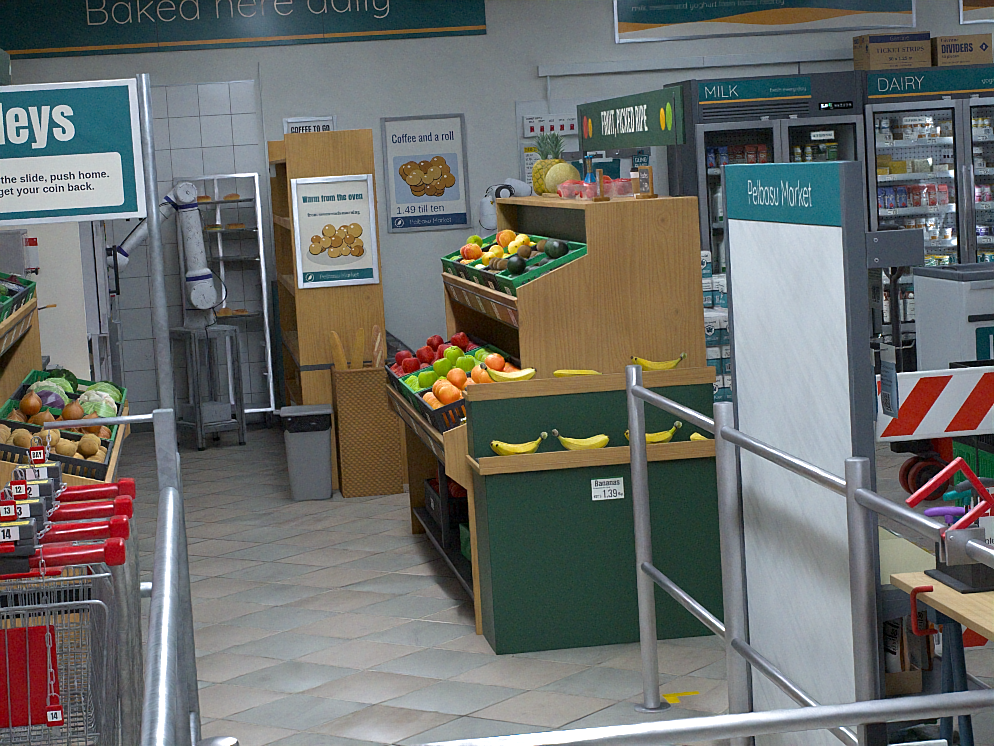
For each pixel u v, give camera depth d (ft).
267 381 46.284
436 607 26.103
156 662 9.516
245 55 45.860
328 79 46.148
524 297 24.185
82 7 45.257
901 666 14.839
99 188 17.060
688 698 21.055
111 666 12.303
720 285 38.188
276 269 42.963
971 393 19.027
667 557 23.555
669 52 47.131
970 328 38.005
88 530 12.455
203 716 21.529
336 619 25.764
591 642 23.518
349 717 21.124
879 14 47.675
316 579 28.364
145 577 29.265
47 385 26.876
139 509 35.376
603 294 24.308
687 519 23.550
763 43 47.406
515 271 25.238
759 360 16.679
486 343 29.243
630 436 20.453
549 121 46.672
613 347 24.376
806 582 15.822
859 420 14.302
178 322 46.138
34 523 11.661
